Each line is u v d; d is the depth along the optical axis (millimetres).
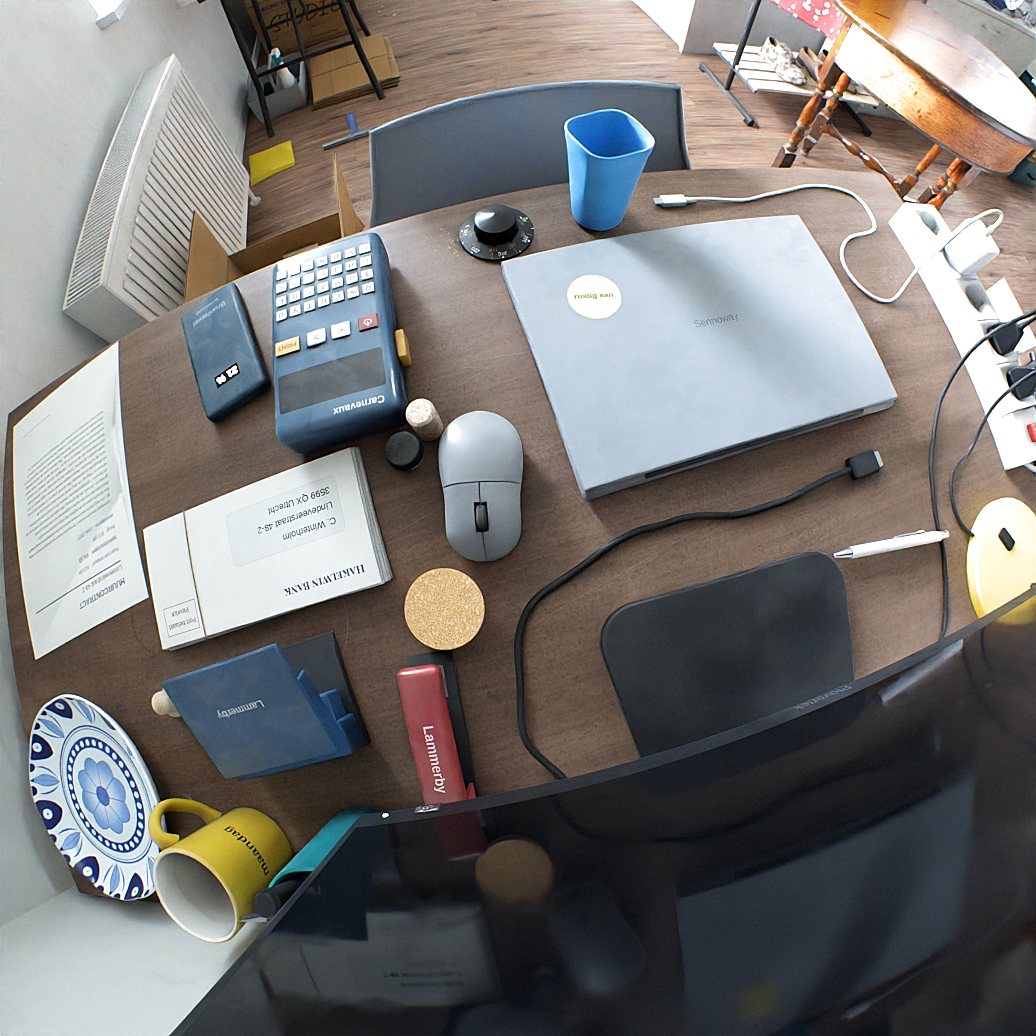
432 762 292
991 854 71
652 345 359
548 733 337
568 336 360
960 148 646
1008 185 1373
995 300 959
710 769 193
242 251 864
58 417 375
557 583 347
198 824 320
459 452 328
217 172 891
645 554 356
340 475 352
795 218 384
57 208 480
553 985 86
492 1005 82
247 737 274
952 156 1373
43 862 301
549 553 356
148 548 344
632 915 109
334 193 1261
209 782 327
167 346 384
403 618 349
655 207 404
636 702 328
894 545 344
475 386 375
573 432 349
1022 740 105
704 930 94
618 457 346
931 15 596
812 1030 51
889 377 380
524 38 1405
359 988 90
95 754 314
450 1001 84
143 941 245
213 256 782
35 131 379
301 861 236
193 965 224
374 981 93
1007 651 174
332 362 334
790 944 78
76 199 526
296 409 329
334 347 336
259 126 1337
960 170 715
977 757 112
